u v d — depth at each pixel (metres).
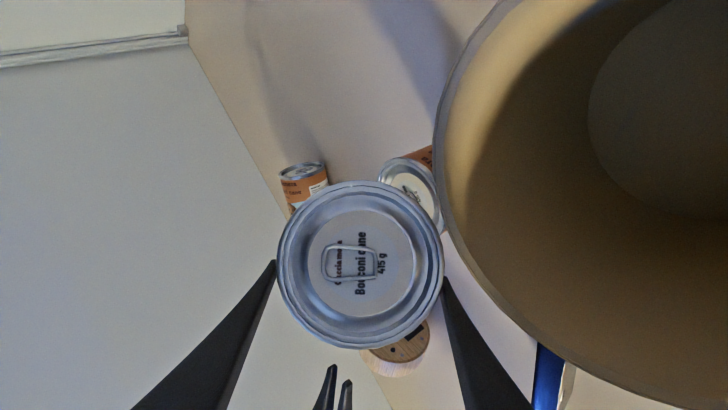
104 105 0.722
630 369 0.113
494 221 0.150
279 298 0.740
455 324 0.142
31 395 0.541
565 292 0.141
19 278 0.580
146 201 0.696
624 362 0.116
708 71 0.143
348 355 0.760
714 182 0.155
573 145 0.178
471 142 0.139
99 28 0.720
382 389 0.761
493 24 0.101
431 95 0.374
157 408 0.098
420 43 0.360
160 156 0.735
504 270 0.144
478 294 0.434
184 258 0.690
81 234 0.634
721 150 0.149
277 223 0.791
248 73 0.670
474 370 0.121
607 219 0.168
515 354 0.426
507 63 0.124
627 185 0.180
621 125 0.172
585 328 0.129
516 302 0.137
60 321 0.583
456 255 0.437
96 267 0.627
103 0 0.674
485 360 0.126
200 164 0.763
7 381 0.535
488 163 0.149
